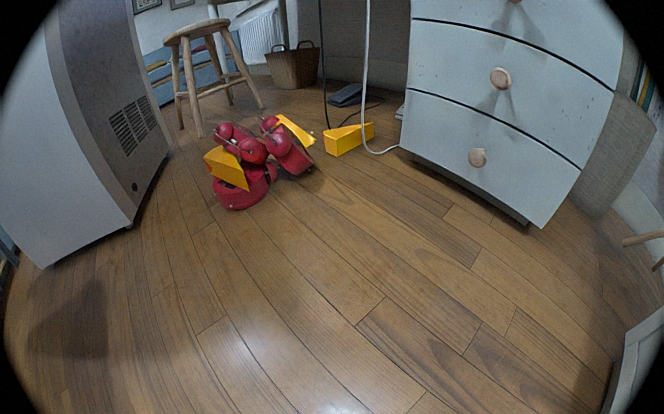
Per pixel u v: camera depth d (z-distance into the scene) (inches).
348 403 6.88
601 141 8.15
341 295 10.56
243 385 7.38
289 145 13.87
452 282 10.46
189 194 17.29
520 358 6.67
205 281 11.25
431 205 14.61
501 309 8.85
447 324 8.92
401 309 9.79
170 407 5.84
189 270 11.77
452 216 13.78
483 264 10.96
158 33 53.46
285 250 12.65
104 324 8.25
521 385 5.63
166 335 8.69
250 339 9.02
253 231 13.80
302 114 28.48
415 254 11.94
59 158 6.34
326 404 6.89
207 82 68.95
